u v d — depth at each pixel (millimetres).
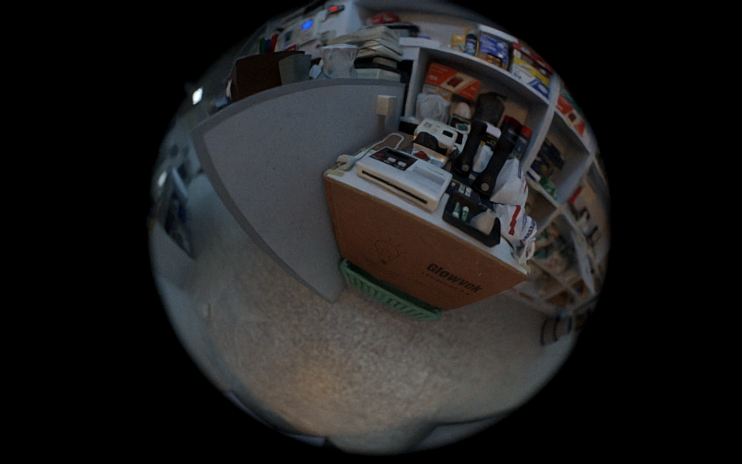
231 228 1193
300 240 386
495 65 198
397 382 617
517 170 273
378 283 838
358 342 804
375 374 657
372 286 615
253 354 541
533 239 216
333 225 481
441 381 597
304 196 332
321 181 363
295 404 350
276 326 762
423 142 435
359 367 684
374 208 317
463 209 278
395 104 397
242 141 136
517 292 942
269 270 1023
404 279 499
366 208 331
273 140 188
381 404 481
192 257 775
